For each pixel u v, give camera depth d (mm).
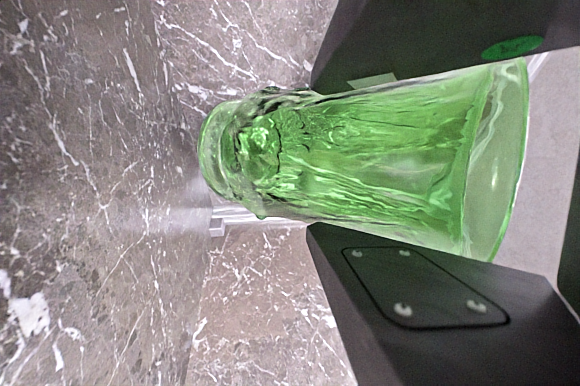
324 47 65
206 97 451
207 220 605
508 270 57
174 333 386
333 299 55
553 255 1139
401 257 63
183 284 432
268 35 393
